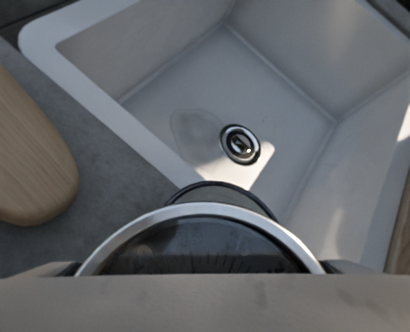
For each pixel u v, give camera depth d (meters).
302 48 0.706
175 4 0.468
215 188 0.205
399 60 0.630
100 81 0.440
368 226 0.372
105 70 0.429
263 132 0.660
